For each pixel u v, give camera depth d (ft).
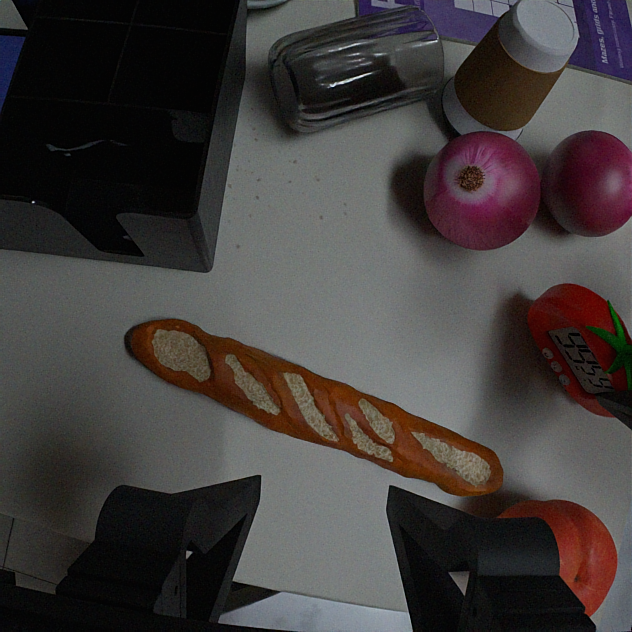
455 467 0.940
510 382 1.063
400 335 1.033
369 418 0.918
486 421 1.043
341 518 0.969
